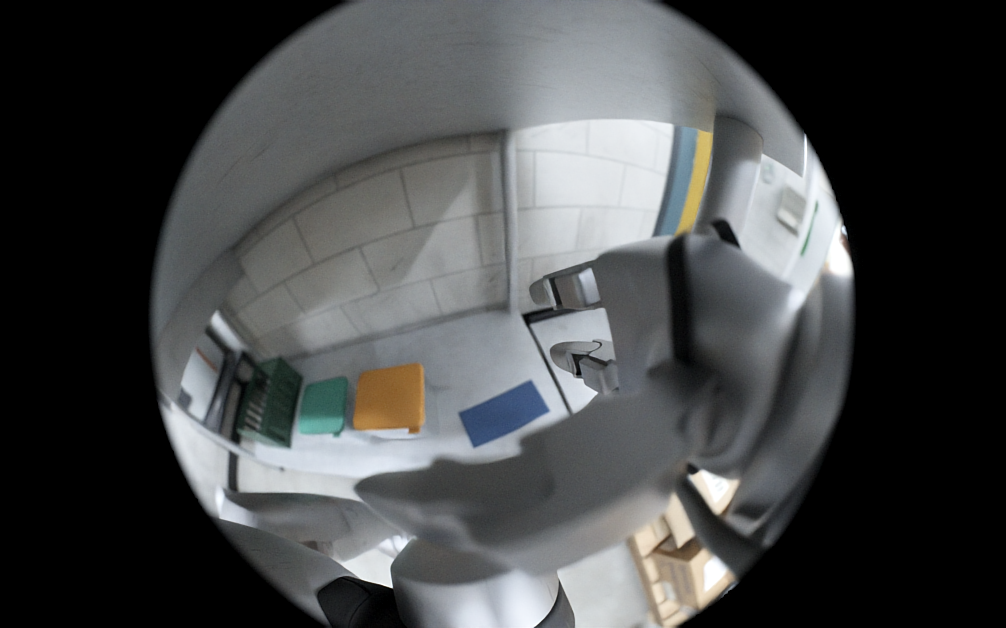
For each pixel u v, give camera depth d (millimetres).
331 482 469
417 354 718
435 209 541
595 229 742
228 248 192
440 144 406
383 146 280
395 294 701
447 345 743
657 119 95
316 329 665
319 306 605
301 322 610
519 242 705
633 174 581
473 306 858
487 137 424
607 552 305
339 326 703
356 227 486
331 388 439
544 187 576
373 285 643
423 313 805
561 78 68
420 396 439
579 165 536
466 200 549
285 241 389
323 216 412
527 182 553
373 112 87
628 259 53
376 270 610
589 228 733
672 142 458
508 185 482
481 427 527
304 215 376
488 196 558
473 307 862
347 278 585
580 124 426
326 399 413
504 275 791
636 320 55
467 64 51
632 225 767
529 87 92
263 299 454
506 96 117
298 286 512
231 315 374
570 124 424
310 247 452
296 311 568
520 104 146
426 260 651
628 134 452
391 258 601
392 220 518
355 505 153
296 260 451
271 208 253
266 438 287
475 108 155
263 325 516
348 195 409
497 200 575
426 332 792
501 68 59
